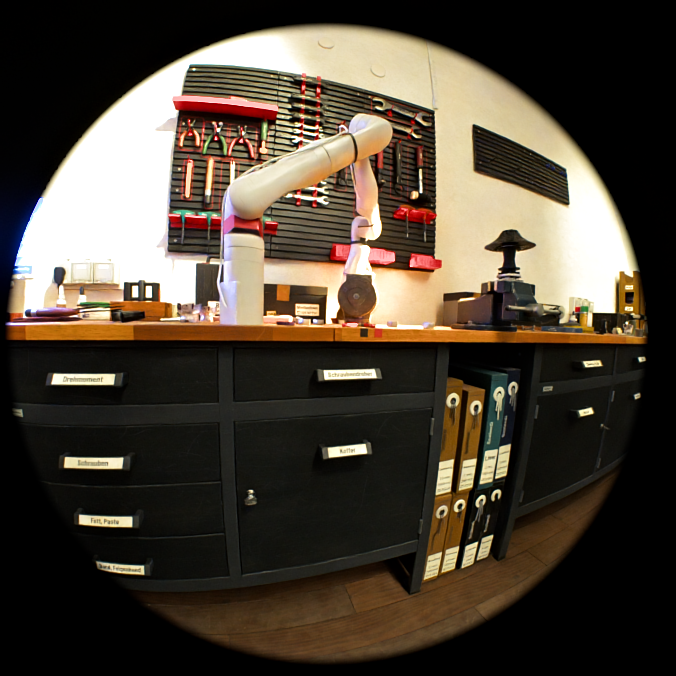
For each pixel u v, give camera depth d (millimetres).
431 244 1414
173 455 559
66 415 491
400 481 721
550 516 1094
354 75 1246
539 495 908
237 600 744
